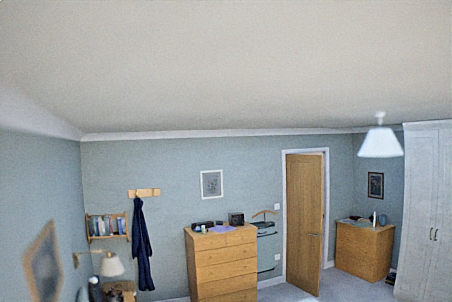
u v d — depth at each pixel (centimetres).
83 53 48.0
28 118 99.9
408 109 167.6
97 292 229.0
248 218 404.3
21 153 97.6
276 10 36.5
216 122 246.8
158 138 359.3
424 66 60.8
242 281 349.4
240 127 344.4
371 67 66.0
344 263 433.8
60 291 130.0
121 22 37.2
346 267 428.6
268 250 403.0
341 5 33.8
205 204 381.5
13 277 69.2
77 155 291.6
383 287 354.6
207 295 331.7
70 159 237.9
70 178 230.8
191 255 342.5
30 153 111.1
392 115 216.7
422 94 104.8
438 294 248.0
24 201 96.4
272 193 419.0
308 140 444.1
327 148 456.2
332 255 463.8
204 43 49.5
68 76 62.5
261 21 40.3
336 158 465.8
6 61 43.6
